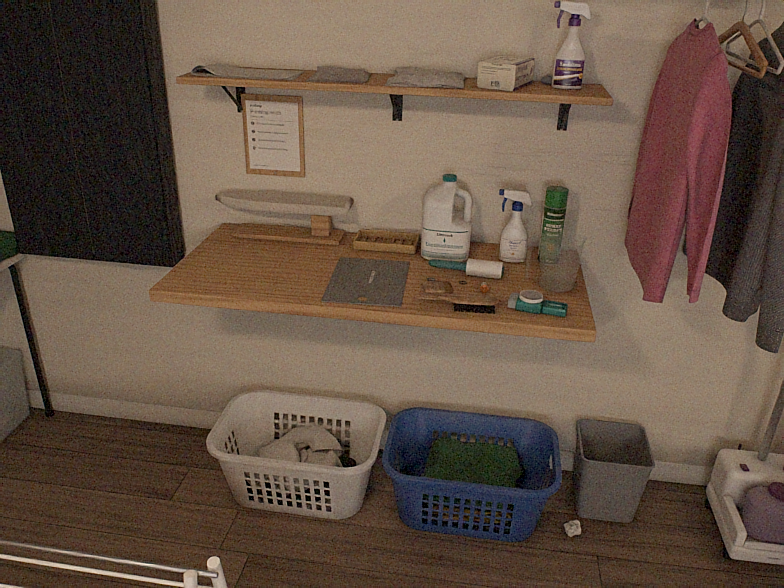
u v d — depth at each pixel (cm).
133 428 272.4
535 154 206.8
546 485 225.2
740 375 229.2
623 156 203.1
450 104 204.0
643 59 190.5
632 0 184.3
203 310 249.9
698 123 145.4
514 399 246.8
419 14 194.1
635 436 239.9
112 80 203.4
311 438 238.2
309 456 234.3
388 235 220.3
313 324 245.5
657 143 179.3
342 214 210.4
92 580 205.2
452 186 200.7
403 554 217.9
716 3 181.5
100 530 223.3
